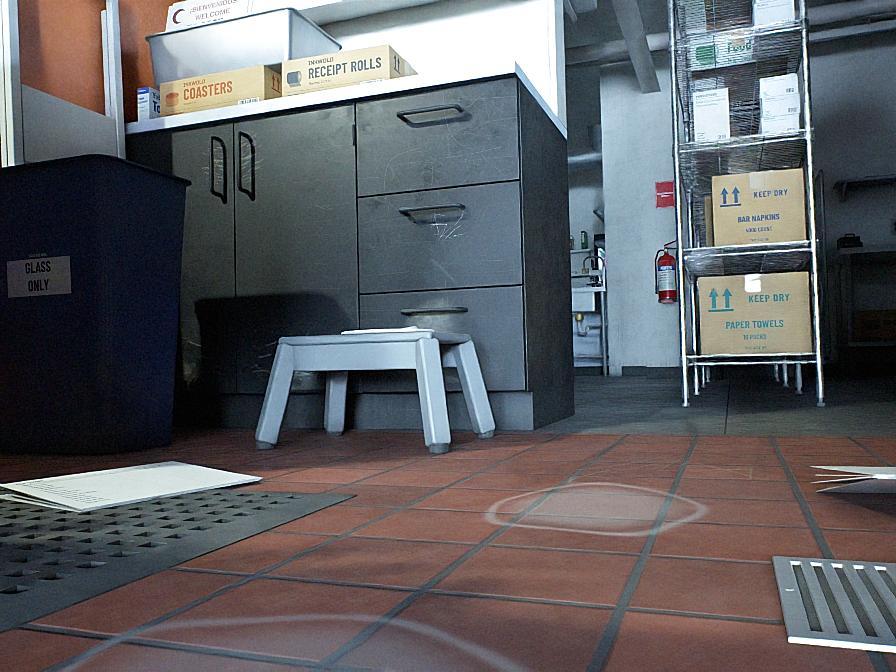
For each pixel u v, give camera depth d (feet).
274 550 2.390
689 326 20.414
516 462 4.328
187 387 7.231
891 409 7.663
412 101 6.501
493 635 1.603
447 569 2.123
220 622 1.726
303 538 2.547
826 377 18.462
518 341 6.110
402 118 6.478
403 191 6.507
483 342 6.212
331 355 5.270
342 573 2.108
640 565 2.118
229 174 7.138
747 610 1.723
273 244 6.945
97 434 5.178
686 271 10.679
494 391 6.245
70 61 7.056
